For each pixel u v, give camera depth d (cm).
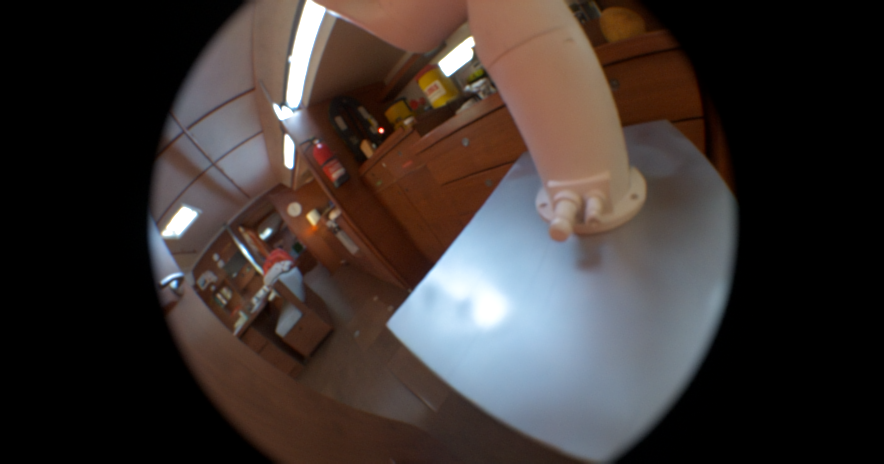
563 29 6.9
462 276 18.9
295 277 140.4
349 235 135.9
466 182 63.5
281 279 129.1
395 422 44.9
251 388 15.5
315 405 27.4
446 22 11.8
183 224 86.4
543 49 8.1
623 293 8.0
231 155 108.5
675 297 5.1
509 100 13.2
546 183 16.3
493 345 11.0
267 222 396.4
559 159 12.8
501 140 46.4
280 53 58.0
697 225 5.8
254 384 17.2
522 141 43.2
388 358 98.5
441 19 11.3
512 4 6.7
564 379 6.6
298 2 32.8
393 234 136.2
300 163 188.4
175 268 13.9
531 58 8.9
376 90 133.0
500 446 35.0
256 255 228.4
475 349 11.4
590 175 11.9
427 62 104.4
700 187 6.6
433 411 58.6
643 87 17.8
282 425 13.6
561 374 7.0
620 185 11.5
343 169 105.2
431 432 49.4
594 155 10.9
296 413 19.7
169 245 66.5
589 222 11.1
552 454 24.1
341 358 116.2
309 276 449.3
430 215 104.1
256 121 105.9
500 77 11.8
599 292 9.3
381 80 135.3
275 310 171.8
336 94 109.3
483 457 33.1
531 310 11.6
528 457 27.0
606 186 11.0
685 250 5.9
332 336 148.8
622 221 11.3
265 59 57.2
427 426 52.6
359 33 61.6
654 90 16.4
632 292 7.6
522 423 5.8
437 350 12.9
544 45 7.9
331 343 139.6
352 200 117.9
